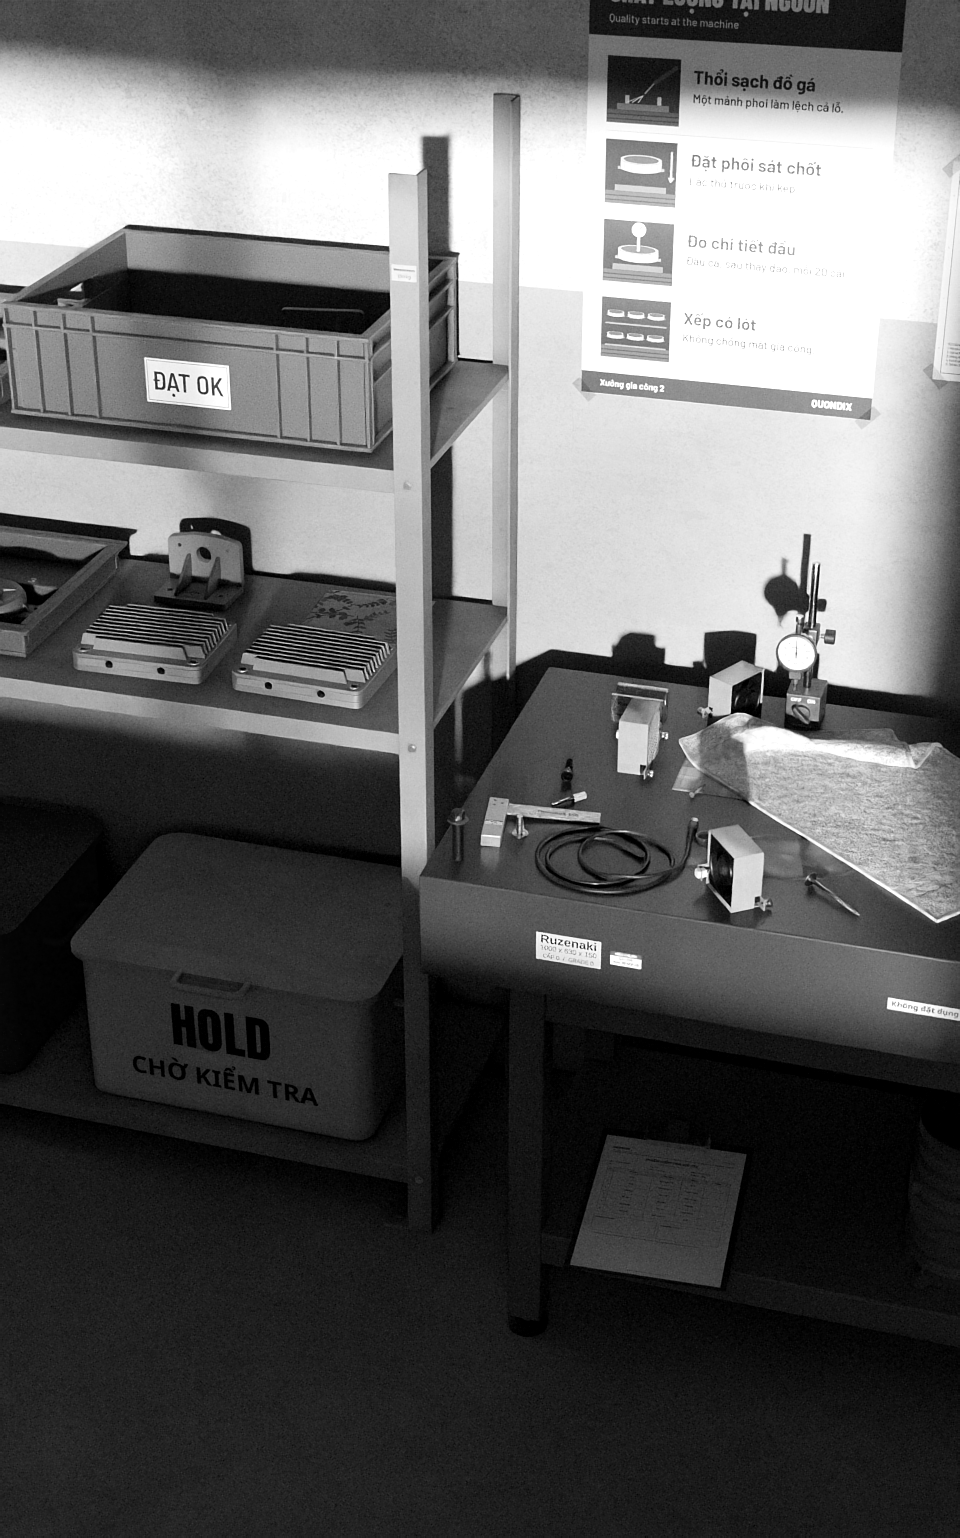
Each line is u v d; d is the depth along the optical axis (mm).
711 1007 2867
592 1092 3513
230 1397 3211
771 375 3209
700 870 2859
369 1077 3476
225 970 3448
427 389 2891
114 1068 3599
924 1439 3140
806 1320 3347
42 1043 3739
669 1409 3190
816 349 3173
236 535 3588
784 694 3435
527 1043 3074
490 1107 3795
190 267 3319
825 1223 3243
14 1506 3036
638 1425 3163
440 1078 3667
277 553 3581
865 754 3146
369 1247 3489
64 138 3361
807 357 3182
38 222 3437
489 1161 3671
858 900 2852
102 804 3914
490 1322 3344
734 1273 3156
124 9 3241
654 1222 3240
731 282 3164
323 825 3798
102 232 3413
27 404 3095
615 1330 3329
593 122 3117
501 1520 3014
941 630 3313
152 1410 3189
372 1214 3557
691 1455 3114
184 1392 3220
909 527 3254
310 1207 3572
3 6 3293
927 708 3376
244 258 3287
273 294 3300
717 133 3075
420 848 3186
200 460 3007
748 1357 3280
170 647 3250
